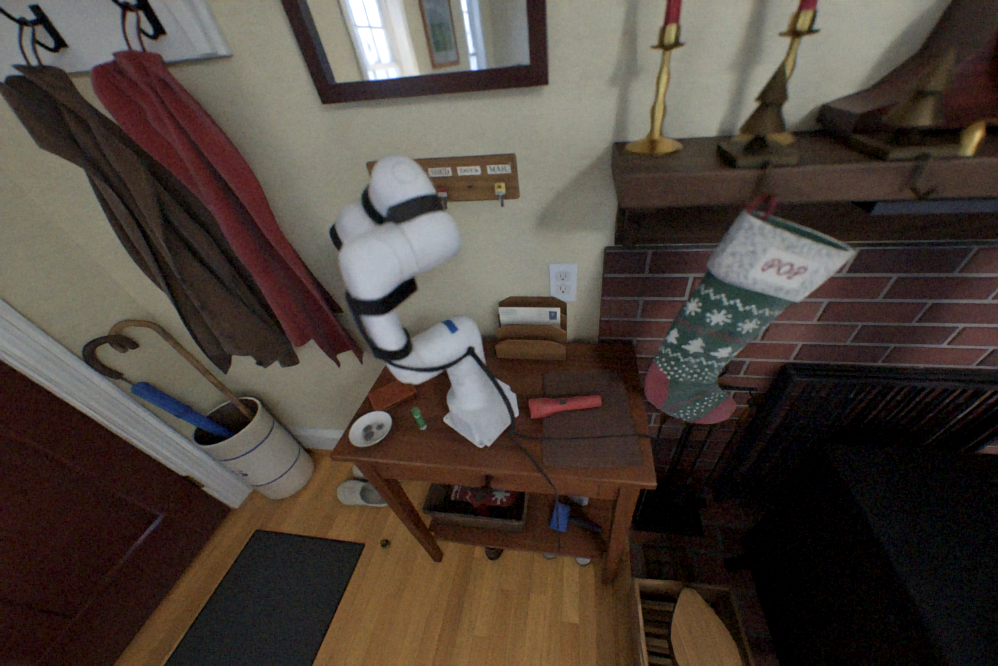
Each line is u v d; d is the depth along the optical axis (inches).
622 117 24.71
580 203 29.15
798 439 44.45
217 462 55.05
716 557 47.89
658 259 30.43
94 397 41.01
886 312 30.90
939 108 16.82
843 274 29.32
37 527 37.33
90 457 41.16
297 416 59.79
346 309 41.05
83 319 40.23
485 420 27.30
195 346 50.01
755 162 18.22
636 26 21.45
